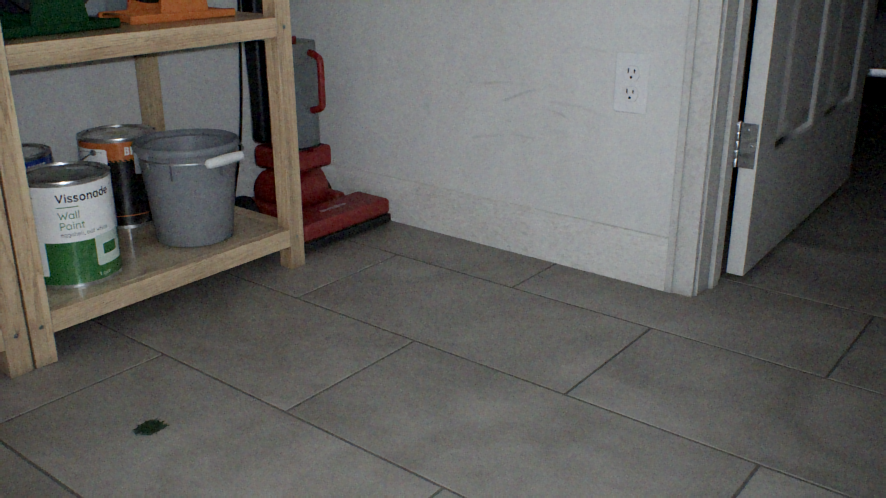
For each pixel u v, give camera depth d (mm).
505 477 1147
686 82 1581
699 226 1650
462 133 1957
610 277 1799
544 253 1888
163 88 2079
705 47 1547
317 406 1318
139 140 1735
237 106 2263
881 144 2882
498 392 1356
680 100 1616
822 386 1371
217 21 1596
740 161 1706
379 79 2069
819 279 1785
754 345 1506
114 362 1454
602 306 1662
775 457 1189
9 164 1323
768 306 1660
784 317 1613
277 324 1591
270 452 1203
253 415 1295
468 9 1856
